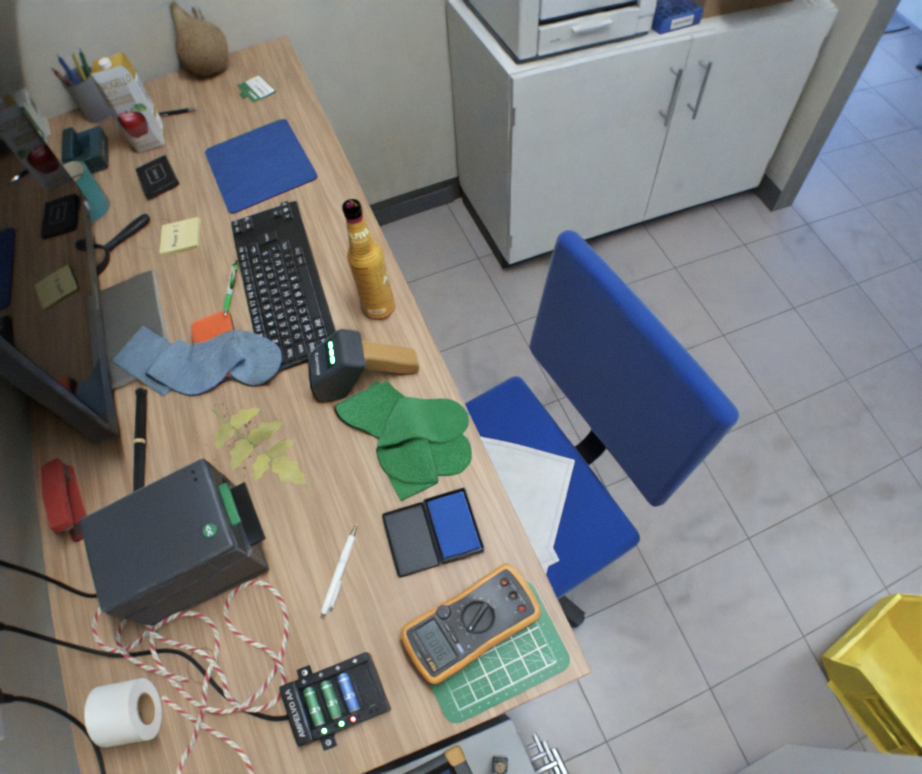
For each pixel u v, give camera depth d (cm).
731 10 134.0
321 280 99.8
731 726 138.5
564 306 95.1
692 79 142.4
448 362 179.3
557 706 141.8
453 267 193.4
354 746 71.9
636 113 146.4
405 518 83.0
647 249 195.2
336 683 73.8
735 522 158.4
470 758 71.2
